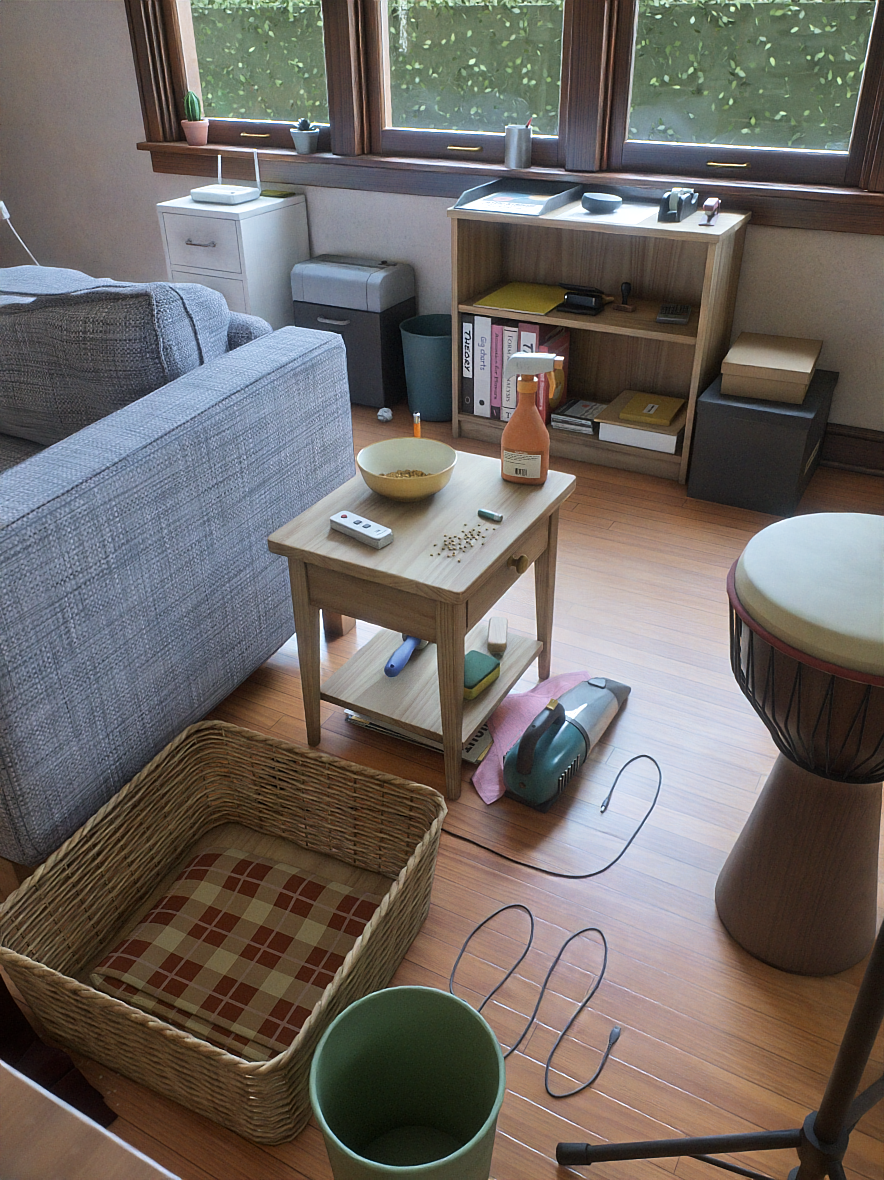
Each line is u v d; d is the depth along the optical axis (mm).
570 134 2648
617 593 2169
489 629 1818
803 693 1081
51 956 1287
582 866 1497
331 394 1743
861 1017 850
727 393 2456
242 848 1531
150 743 1494
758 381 2409
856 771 1165
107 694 1376
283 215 3071
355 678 1750
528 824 1574
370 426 3020
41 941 1267
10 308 1671
